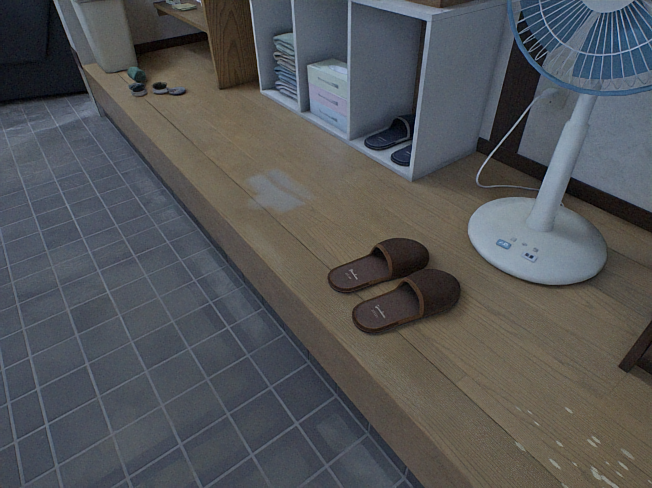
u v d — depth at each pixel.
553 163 0.884
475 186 1.213
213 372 1.078
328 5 1.427
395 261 0.919
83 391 1.044
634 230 1.051
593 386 0.734
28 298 1.284
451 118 1.194
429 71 1.041
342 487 0.869
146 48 2.228
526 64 1.127
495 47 1.149
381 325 0.829
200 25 1.785
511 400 0.717
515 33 0.772
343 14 1.479
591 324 0.835
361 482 0.874
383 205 1.152
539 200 0.943
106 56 1.953
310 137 1.465
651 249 0.997
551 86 1.095
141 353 1.126
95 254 1.431
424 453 0.710
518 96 1.181
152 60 2.138
